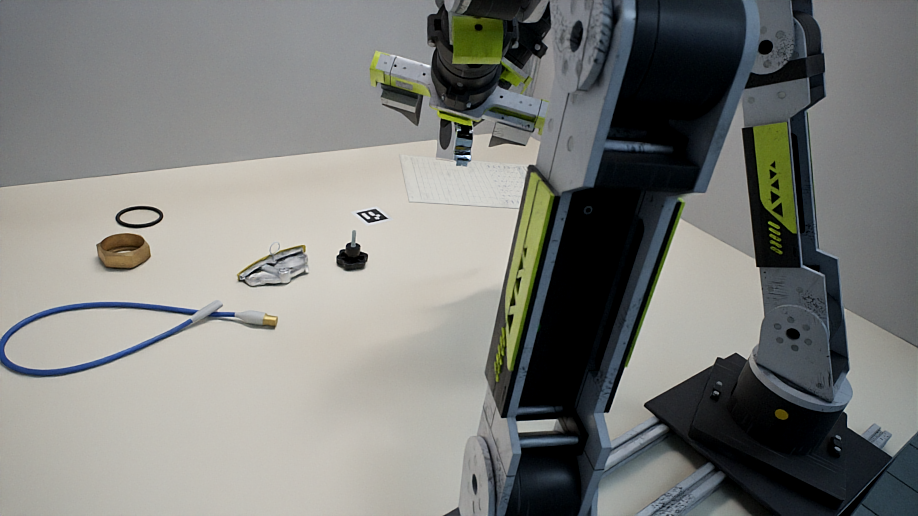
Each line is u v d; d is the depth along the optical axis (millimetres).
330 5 1030
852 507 959
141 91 921
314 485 532
